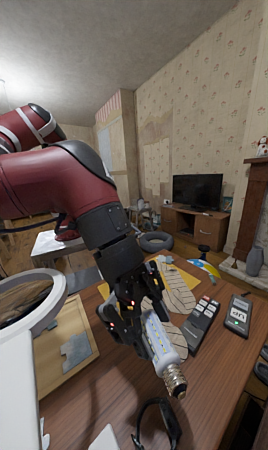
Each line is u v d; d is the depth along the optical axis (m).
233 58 1.511
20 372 0.113
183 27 1.603
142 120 2.799
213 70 1.677
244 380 0.298
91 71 2.187
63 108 3.310
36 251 0.816
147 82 2.482
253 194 1.323
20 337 0.138
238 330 0.373
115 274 0.197
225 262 1.537
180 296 0.466
